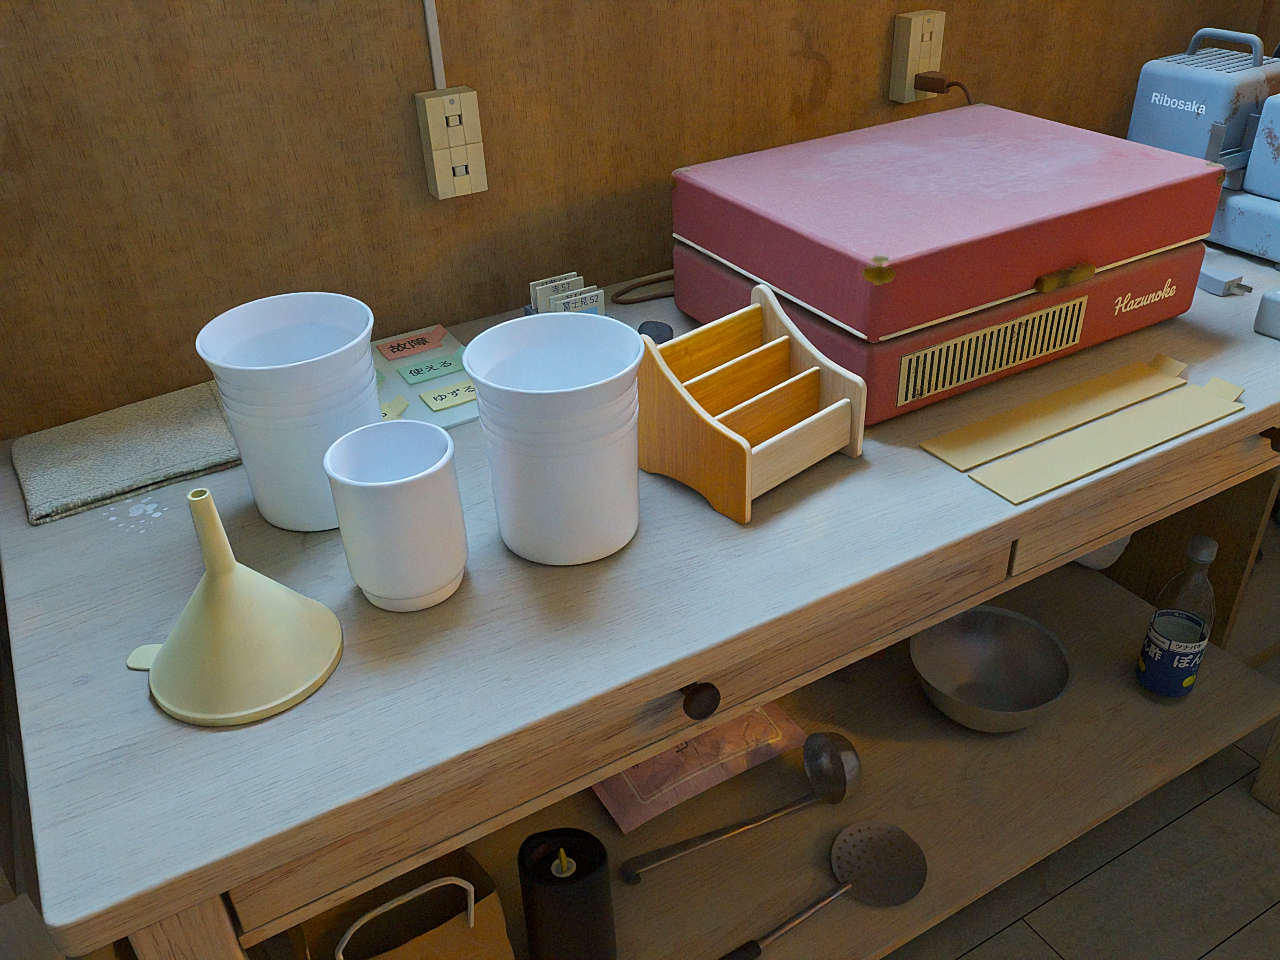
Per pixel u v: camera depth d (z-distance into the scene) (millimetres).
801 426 795
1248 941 1339
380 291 1054
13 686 983
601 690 643
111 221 907
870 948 1129
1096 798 1282
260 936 646
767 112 1188
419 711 634
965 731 1379
